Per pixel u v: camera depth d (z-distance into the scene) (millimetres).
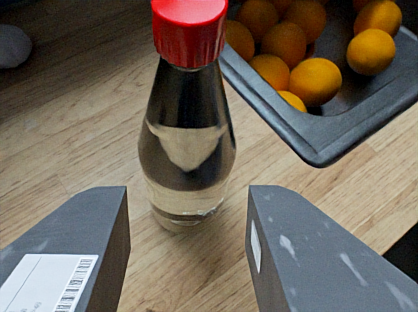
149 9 481
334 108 630
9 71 416
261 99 411
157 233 331
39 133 377
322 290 78
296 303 75
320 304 75
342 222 345
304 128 395
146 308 299
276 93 417
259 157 376
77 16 467
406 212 354
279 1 674
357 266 86
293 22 648
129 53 439
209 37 154
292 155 380
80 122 386
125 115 394
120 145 375
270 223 101
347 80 664
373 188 365
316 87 566
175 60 163
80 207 108
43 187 347
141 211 340
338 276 82
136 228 332
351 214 350
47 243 92
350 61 641
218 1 154
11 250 89
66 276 80
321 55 693
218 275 315
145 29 462
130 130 385
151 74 425
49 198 342
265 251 96
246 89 416
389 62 624
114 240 100
